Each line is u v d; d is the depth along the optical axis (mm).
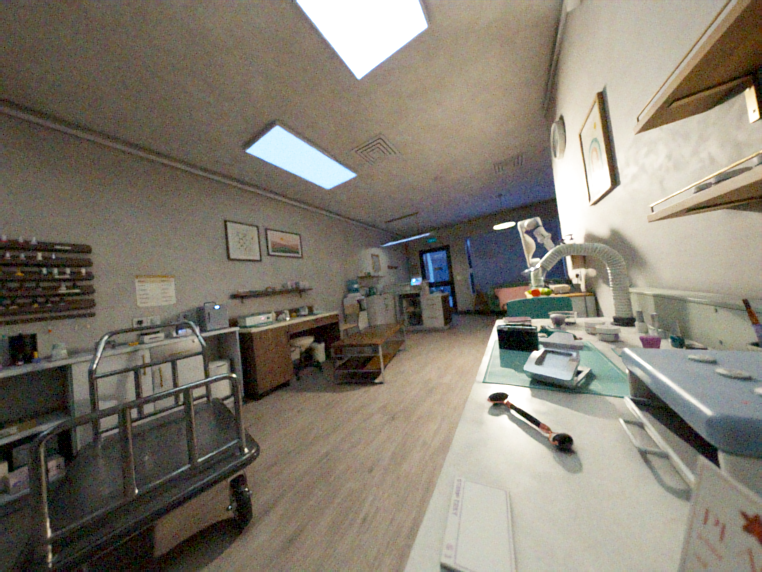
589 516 211
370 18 1295
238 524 948
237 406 1056
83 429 1406
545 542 195
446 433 1427
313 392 2291
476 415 388
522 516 218
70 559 670
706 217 599
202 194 2494
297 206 3618
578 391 422
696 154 603
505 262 5786
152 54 1377
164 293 2126
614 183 1045
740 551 131
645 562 174
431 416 1630
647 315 784
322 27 1310
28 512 1201
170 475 874
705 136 570
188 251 2324
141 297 1993
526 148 2923
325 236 4089
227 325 2276
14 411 1438
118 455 1148
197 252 2390
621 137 949
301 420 1788
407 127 2274
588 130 1238
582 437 309
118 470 1032
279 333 2476
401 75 1709
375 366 2392
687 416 213
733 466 180
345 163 2769
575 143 1507
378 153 2607
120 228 1935
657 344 473
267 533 940
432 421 1569
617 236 1104
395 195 3904
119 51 1341
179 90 1618
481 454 301
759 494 173
